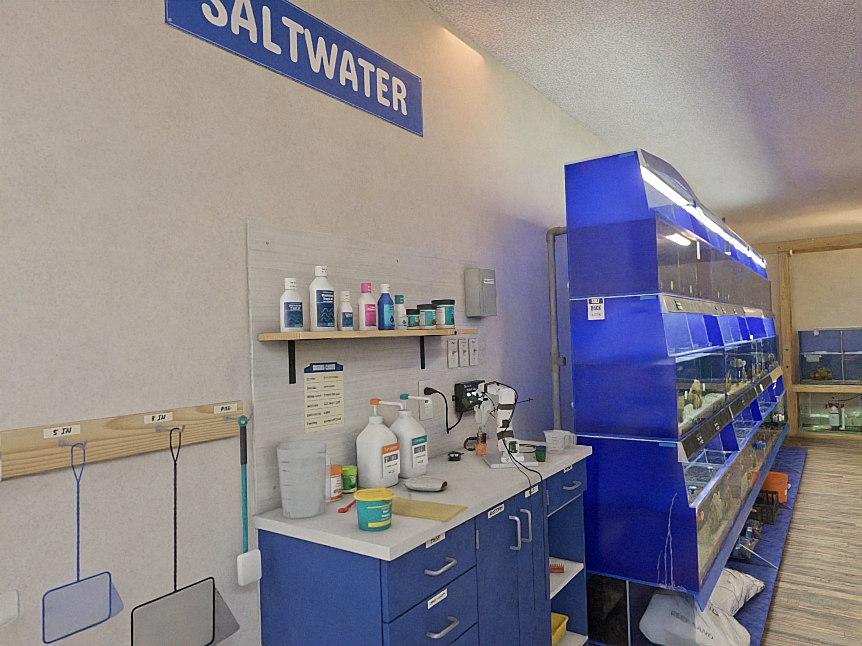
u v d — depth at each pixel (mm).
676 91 3378
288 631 1540
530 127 3210
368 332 1756
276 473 1669
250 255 1623
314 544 1481
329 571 1452
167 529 1411
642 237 2368
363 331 1738
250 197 1650
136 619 1341
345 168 1977
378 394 2050
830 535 3755
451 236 2507
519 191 3067
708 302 3187
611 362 2443
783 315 7138
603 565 2467
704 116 3794
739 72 3149
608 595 2469
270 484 1651
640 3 2450
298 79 1807
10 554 1143
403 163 2246
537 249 3225
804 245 6976
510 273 2947
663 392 2325
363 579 1387
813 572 3206
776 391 6330
